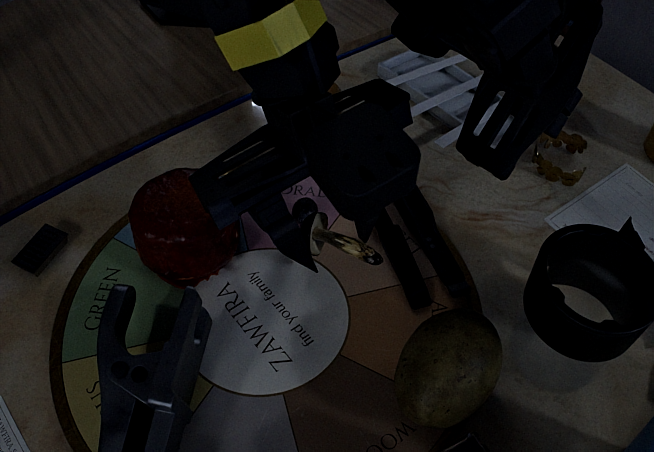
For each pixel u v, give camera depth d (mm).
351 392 434
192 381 416
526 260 518
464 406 380
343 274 498
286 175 359
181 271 463
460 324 394
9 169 553
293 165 338
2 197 530
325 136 283
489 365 386
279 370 442
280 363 446
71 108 613
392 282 496
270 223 368
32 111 610
